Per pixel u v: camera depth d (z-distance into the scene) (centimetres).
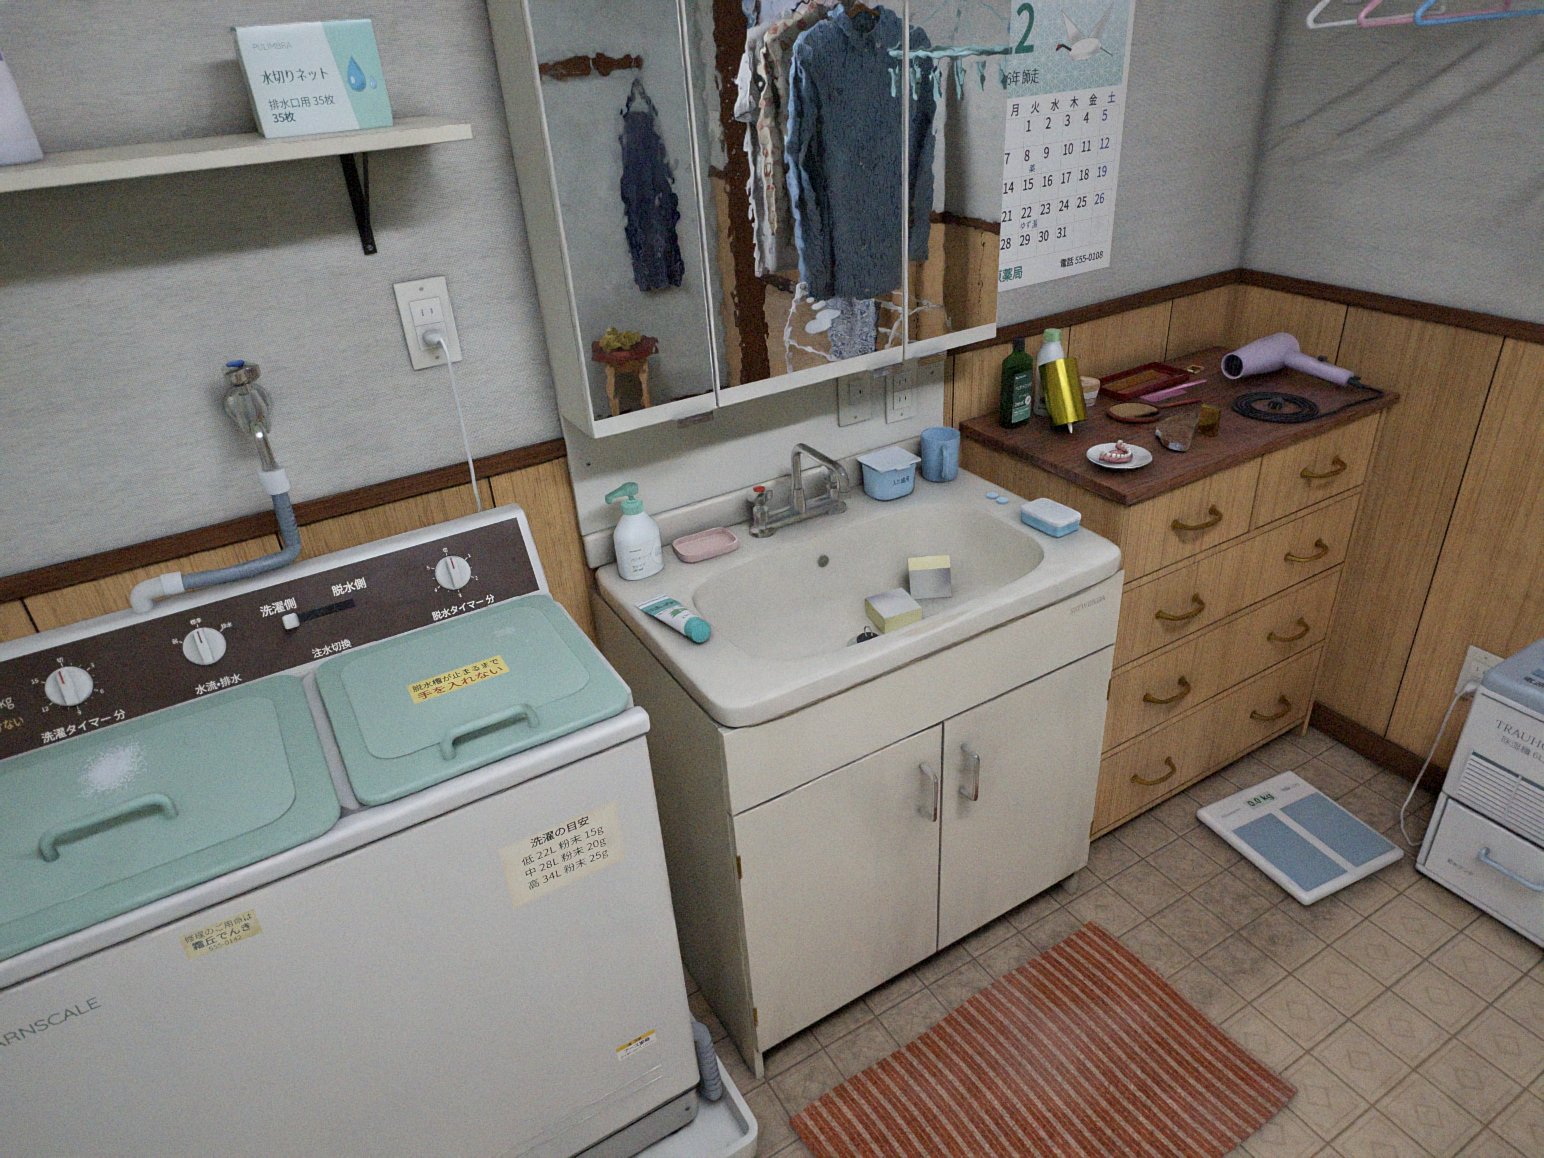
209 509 141.3
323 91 117.2
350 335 141.8
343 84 117.9
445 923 124.2
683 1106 165.2
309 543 150.3
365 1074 127.2
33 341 123.4
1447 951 194.9
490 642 140.4
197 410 135.6
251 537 144.8
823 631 182.3
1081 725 185.0
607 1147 159.2
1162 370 227.2
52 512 131.6
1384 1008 185.0
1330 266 217.0
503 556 152.7
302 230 133.6
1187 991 190.5
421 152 137.2
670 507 179.0
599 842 131.9
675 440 174.0
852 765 156.1
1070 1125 168.3
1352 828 219.9
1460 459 205.6
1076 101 191.3
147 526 138.1
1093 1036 182.4
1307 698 245.5
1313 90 209.0
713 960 180.9
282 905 111.5
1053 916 207.8
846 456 195.2
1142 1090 172.8
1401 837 221.1
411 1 129.6
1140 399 213.5
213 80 122.3
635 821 133.8
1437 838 204.7
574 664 134.4
